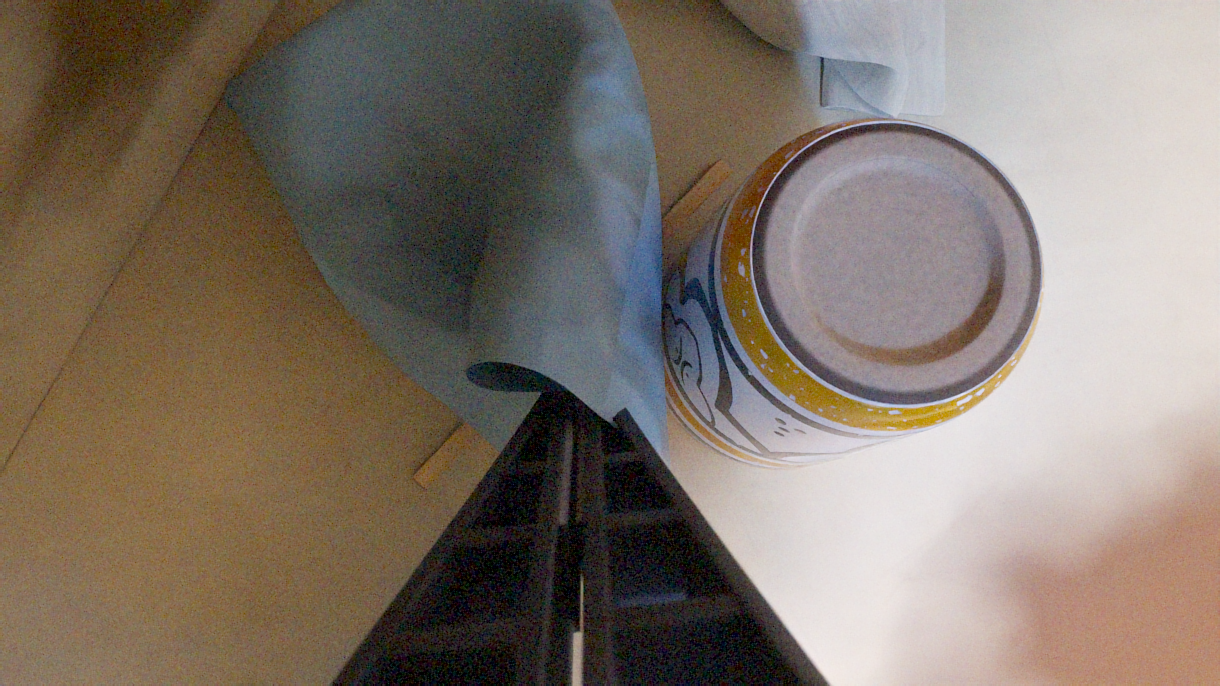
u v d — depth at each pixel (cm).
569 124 13.0
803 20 18.8
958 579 18.3
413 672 5.4
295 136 16.4
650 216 13.4
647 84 20.4
